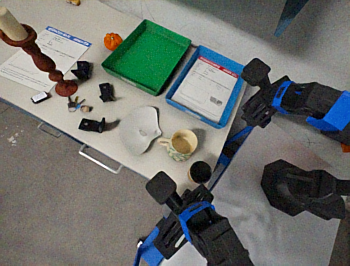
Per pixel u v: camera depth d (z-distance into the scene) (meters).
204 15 0.687
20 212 1.170
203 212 0.265
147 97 0.639
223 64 0.758
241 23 0.647
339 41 0.559
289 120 0.964
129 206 1.279
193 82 0.690
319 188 0.515
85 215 1.214
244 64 0.794
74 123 0.558
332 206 0.587
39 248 1.109
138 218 1.256
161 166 0.544
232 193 0.607
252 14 0.605
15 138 1.354
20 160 1.296
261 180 0.641
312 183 0.520
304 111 0.290
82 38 0.708
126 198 1.298
